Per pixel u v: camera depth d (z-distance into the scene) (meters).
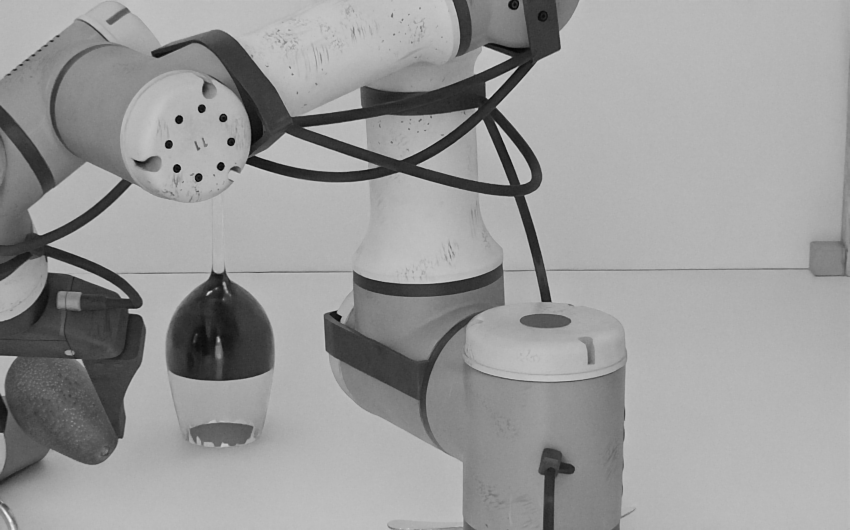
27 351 1.370
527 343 1.270
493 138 1.358
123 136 1.149
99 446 1.493
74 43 1.247
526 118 2.165
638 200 2.189
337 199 2.177
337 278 2.173
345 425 1.773
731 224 2.198
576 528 1.294
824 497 1.626
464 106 1.350
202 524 1.575
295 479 1.660
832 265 2.183
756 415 1.798
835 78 2.166
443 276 1.359
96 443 1.491
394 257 1.367
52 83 1.229
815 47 2.158
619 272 2.197
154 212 2.173
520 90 2.158
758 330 2.016
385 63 1.223
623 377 1.301
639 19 2.145
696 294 2.125
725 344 1.977
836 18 2.152
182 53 1.181
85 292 1.362
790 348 1.966
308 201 2.176
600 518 1.302
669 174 2.184
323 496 1.628
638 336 1.999
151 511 1.597
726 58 2.158
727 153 2.181
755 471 1.677
